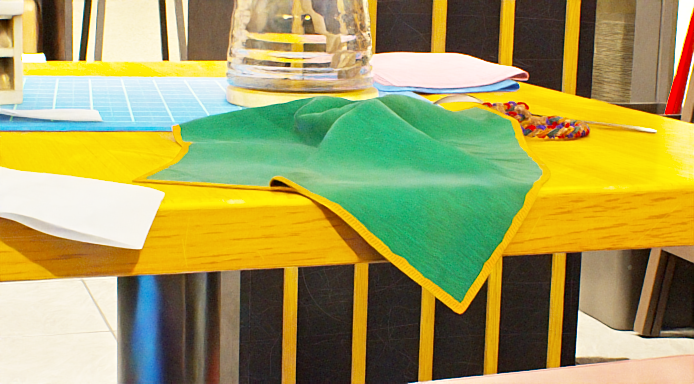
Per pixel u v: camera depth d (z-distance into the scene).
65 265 0.633
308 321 2.423
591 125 0.960
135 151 0.787
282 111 0.841
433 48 2.396
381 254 0.685
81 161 0.748
